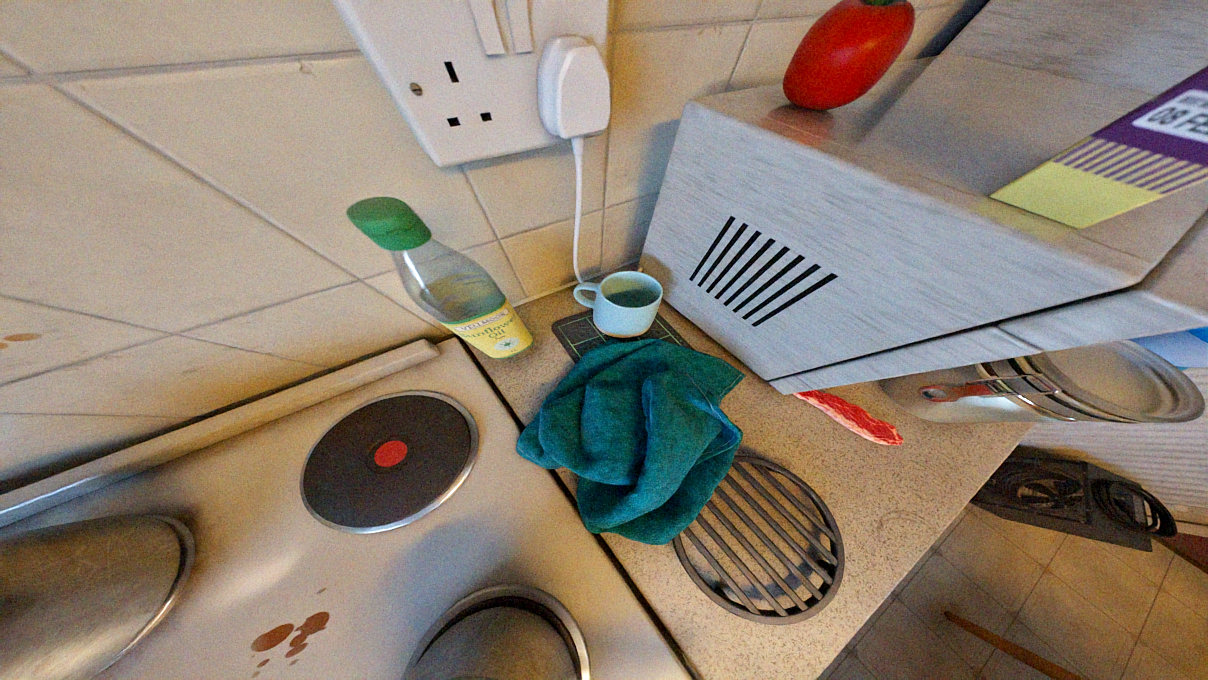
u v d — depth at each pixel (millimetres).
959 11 315
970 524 1009
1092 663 825
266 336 244
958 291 146
